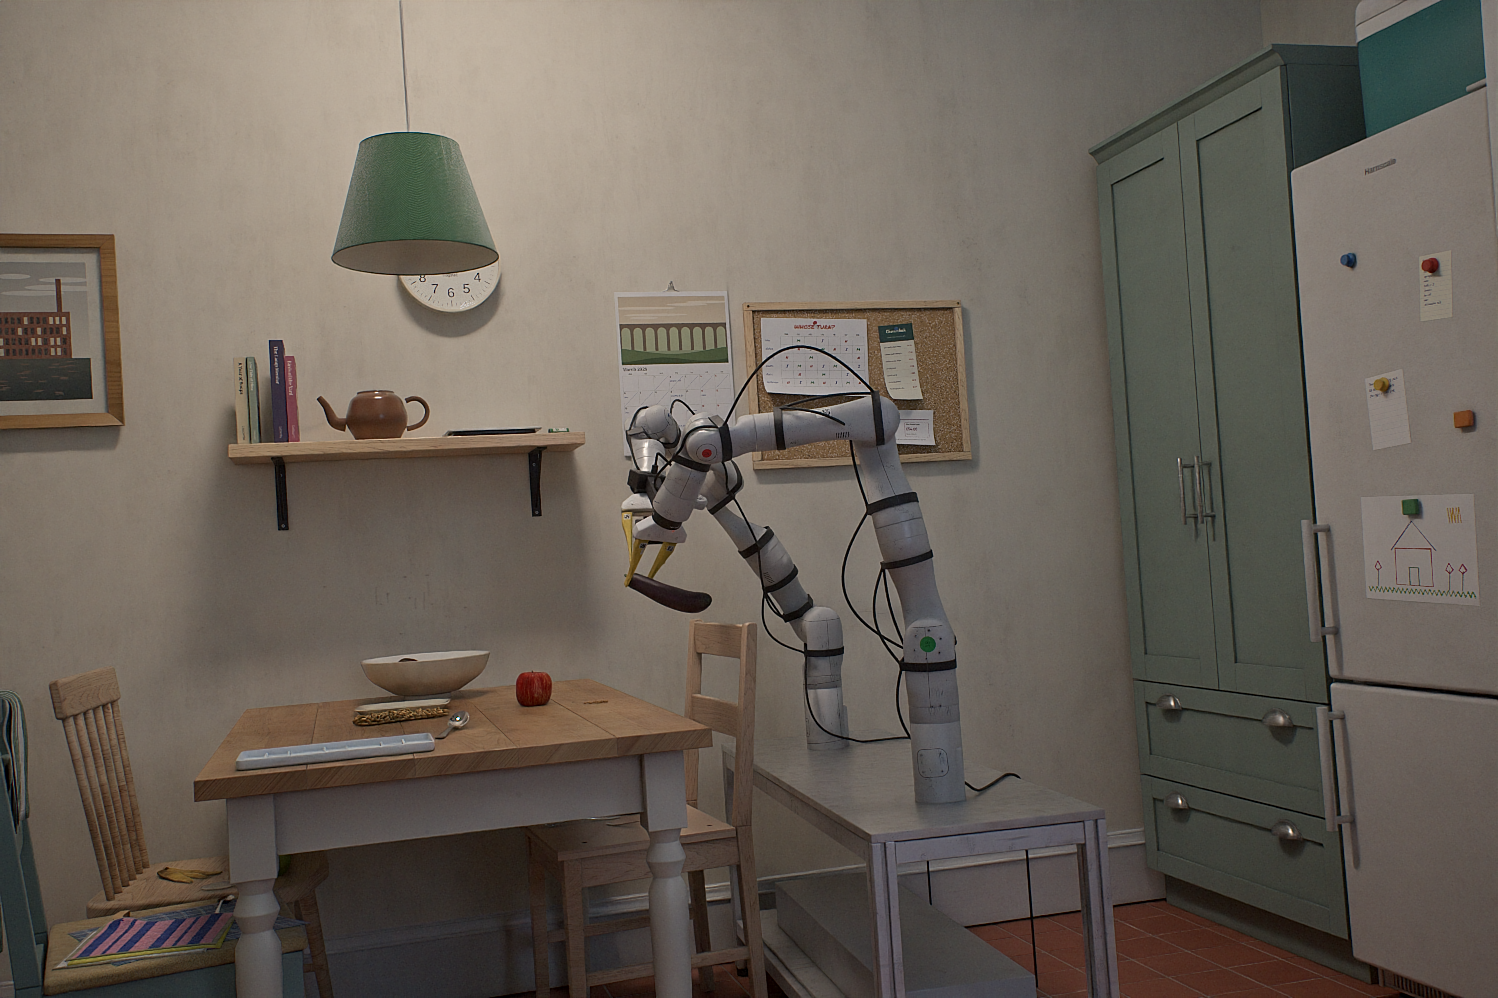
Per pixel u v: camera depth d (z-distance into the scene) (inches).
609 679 139.57
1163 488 146.21
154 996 87.62
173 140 130.91
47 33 128.45
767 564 128.30
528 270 139.38
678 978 92.03
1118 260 152.25
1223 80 132.25
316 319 133.58
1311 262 119.66
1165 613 147.09
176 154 130.91
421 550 135.17
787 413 101.44
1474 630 104.77
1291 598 127.61
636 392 141.48
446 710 110.44
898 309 149.64
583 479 139.85
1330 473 118.71
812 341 146.71
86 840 125.98
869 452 103.54
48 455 126.67
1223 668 137.44
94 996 86.25
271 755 90.89
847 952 108.39
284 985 90.58
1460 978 108.15
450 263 115.18
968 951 105.85
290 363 125.68
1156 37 160.55
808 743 130.00
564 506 139.19
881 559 148.19
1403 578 111.29
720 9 146.29
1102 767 154.10
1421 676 110.08
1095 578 155.04
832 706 129.13
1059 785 152.57
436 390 136.32
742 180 146.03
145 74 130.54
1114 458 156.43
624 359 141.31
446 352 136.77
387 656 133.82
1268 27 163.29
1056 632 153.40
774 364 145.45
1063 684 153.31
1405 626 111.40
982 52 154.40
